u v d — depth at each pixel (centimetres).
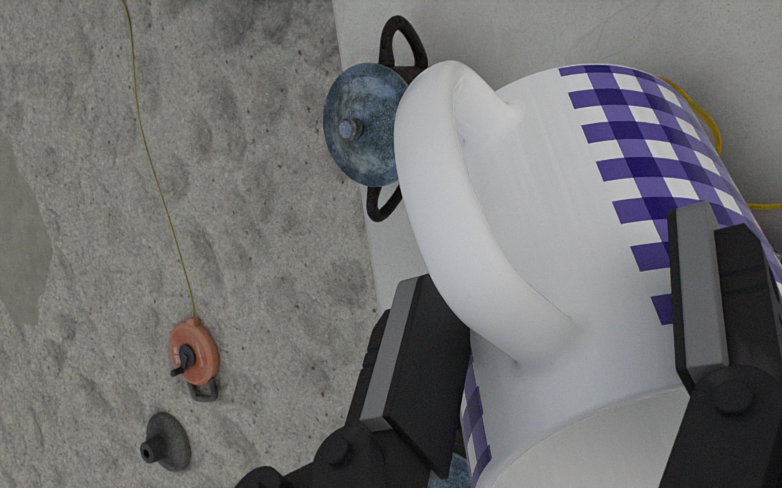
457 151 14.1
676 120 18.7
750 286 11.9
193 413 207.4
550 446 20.5
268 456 192.6
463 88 17.9
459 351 16.4
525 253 16.4
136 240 206.0
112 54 195.1
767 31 42.2
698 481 9.6
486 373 15.9
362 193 61.6
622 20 46.7
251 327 186.0
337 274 165.8
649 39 46.0
